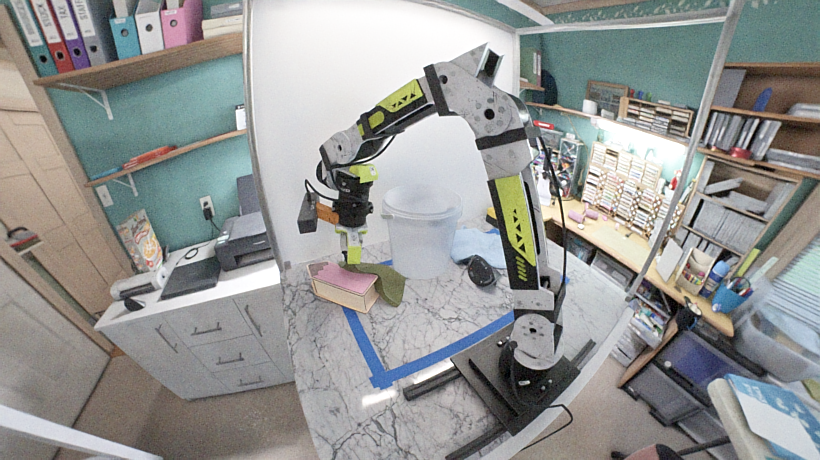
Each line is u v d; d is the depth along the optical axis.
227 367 0.845
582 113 1.194
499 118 0.203
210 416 0.789
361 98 0.532
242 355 0.862
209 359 0.776
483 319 0.494
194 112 0.732
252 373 0.936
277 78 0.412
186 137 0.762
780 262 0.375
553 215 1.306
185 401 0.805
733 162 0.491
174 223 0.892
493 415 0.302
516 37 0.585
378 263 0.669
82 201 0.974
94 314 0.919
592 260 1.390
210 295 0.696
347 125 0.552
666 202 0.875
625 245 1.004
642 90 0.863
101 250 1.162
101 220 0.602
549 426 0.853
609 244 1.016
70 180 0.850
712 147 0.520
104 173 0.455
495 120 0.207
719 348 0.437
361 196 0.421
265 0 0.292
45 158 0.631
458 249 0.697
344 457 0.241
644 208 1.034
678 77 0.633
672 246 0.683
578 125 1.443
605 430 0.726
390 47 0.489
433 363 0.405
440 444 0.266
